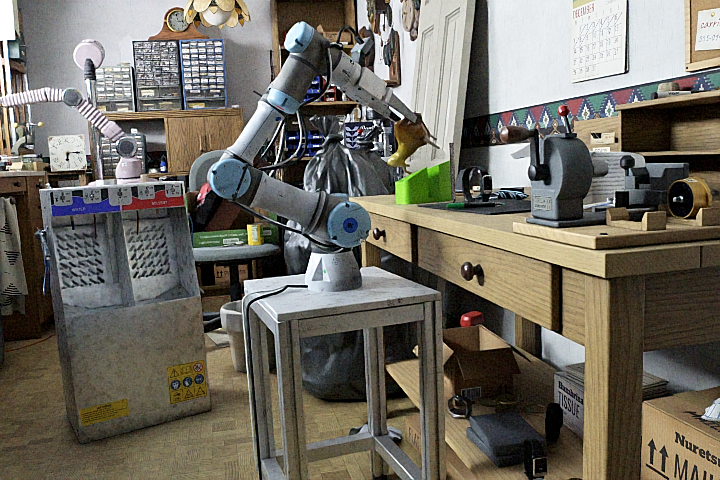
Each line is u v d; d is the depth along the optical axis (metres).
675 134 1.398
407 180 1.551
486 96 2.435
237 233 3.008
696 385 1.418
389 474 1.681
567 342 1.979
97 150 3.483
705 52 1.299
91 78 3.423
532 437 1.337
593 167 0.809
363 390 2.191
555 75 1.924
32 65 4.305
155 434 2.008
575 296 0.792
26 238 3.213
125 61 4.442
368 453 1.812
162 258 2.295
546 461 1.216
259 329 1.482
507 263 0.944
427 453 1.290
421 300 1.237
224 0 3.868
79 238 2.188
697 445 1.026
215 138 4.360
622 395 0.732
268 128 1.247
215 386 2.440
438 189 1.591
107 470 1.769
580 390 1.416
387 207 1.539
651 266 0.679
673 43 1.405
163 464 1.796
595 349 0.745
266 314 1.250
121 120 4.263
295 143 4.635
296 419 1.175
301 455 1.184
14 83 4.005
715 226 0.724
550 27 1.927
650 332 0.744
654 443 1.133
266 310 1.249
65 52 4.344
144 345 2.041
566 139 0.785
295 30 1.141
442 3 2.588
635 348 0.728
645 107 1.325
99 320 1.954
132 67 4.255
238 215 3.274
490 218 1.105
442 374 1.272
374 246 1.970
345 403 2.205
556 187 0.781
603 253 0.668
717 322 0.766
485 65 2.419
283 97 1.136
